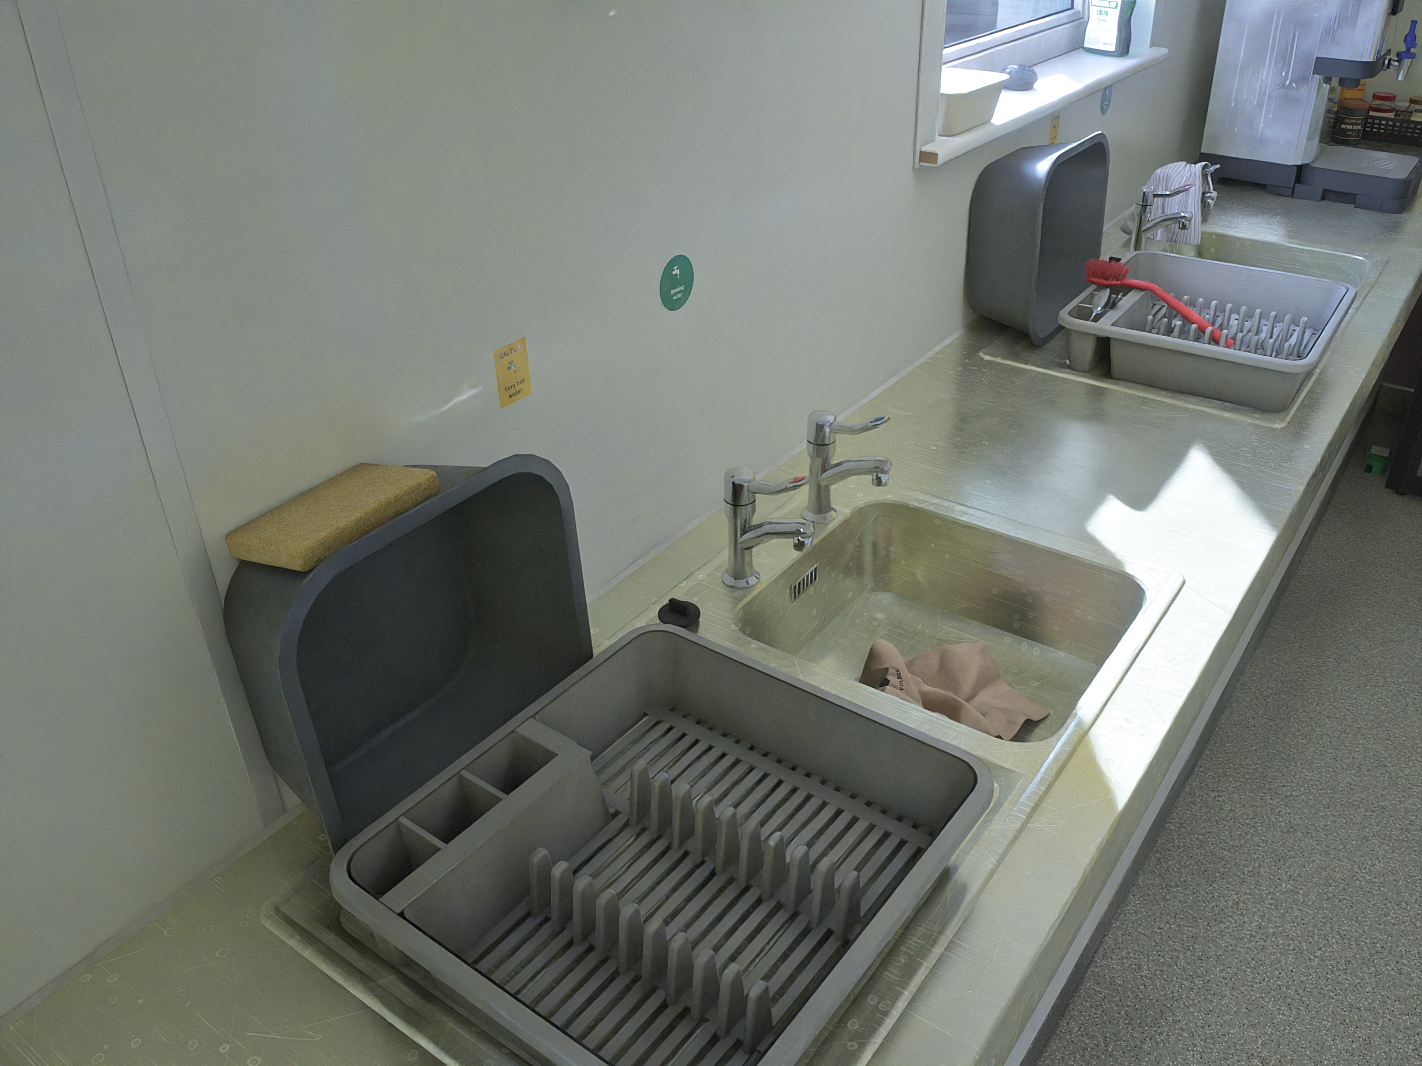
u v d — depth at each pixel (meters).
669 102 1.227
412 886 0.891
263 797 1.049
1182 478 1.585
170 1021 0.892
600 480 1.327
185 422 0.876
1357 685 2.596
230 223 0.857
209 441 0.898
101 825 0.918
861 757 1.062
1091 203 2.074
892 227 1.728
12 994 0.892
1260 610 2.598
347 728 1.095
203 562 0.924
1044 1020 1.783
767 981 0.920
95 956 0.942
